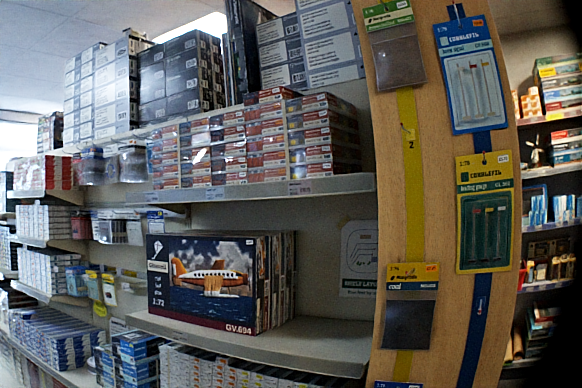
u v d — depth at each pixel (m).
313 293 1.074
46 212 1.893
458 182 0.491
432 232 0.524
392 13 0.579
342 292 0.998
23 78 3.297
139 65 1.944
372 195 0.970
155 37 2.591
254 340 0.921
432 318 0.488
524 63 1.867
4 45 2.542
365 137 0.997
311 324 0.990
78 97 2.352
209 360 1.086
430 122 0.540
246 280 0.990
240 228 1.298
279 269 1.033
